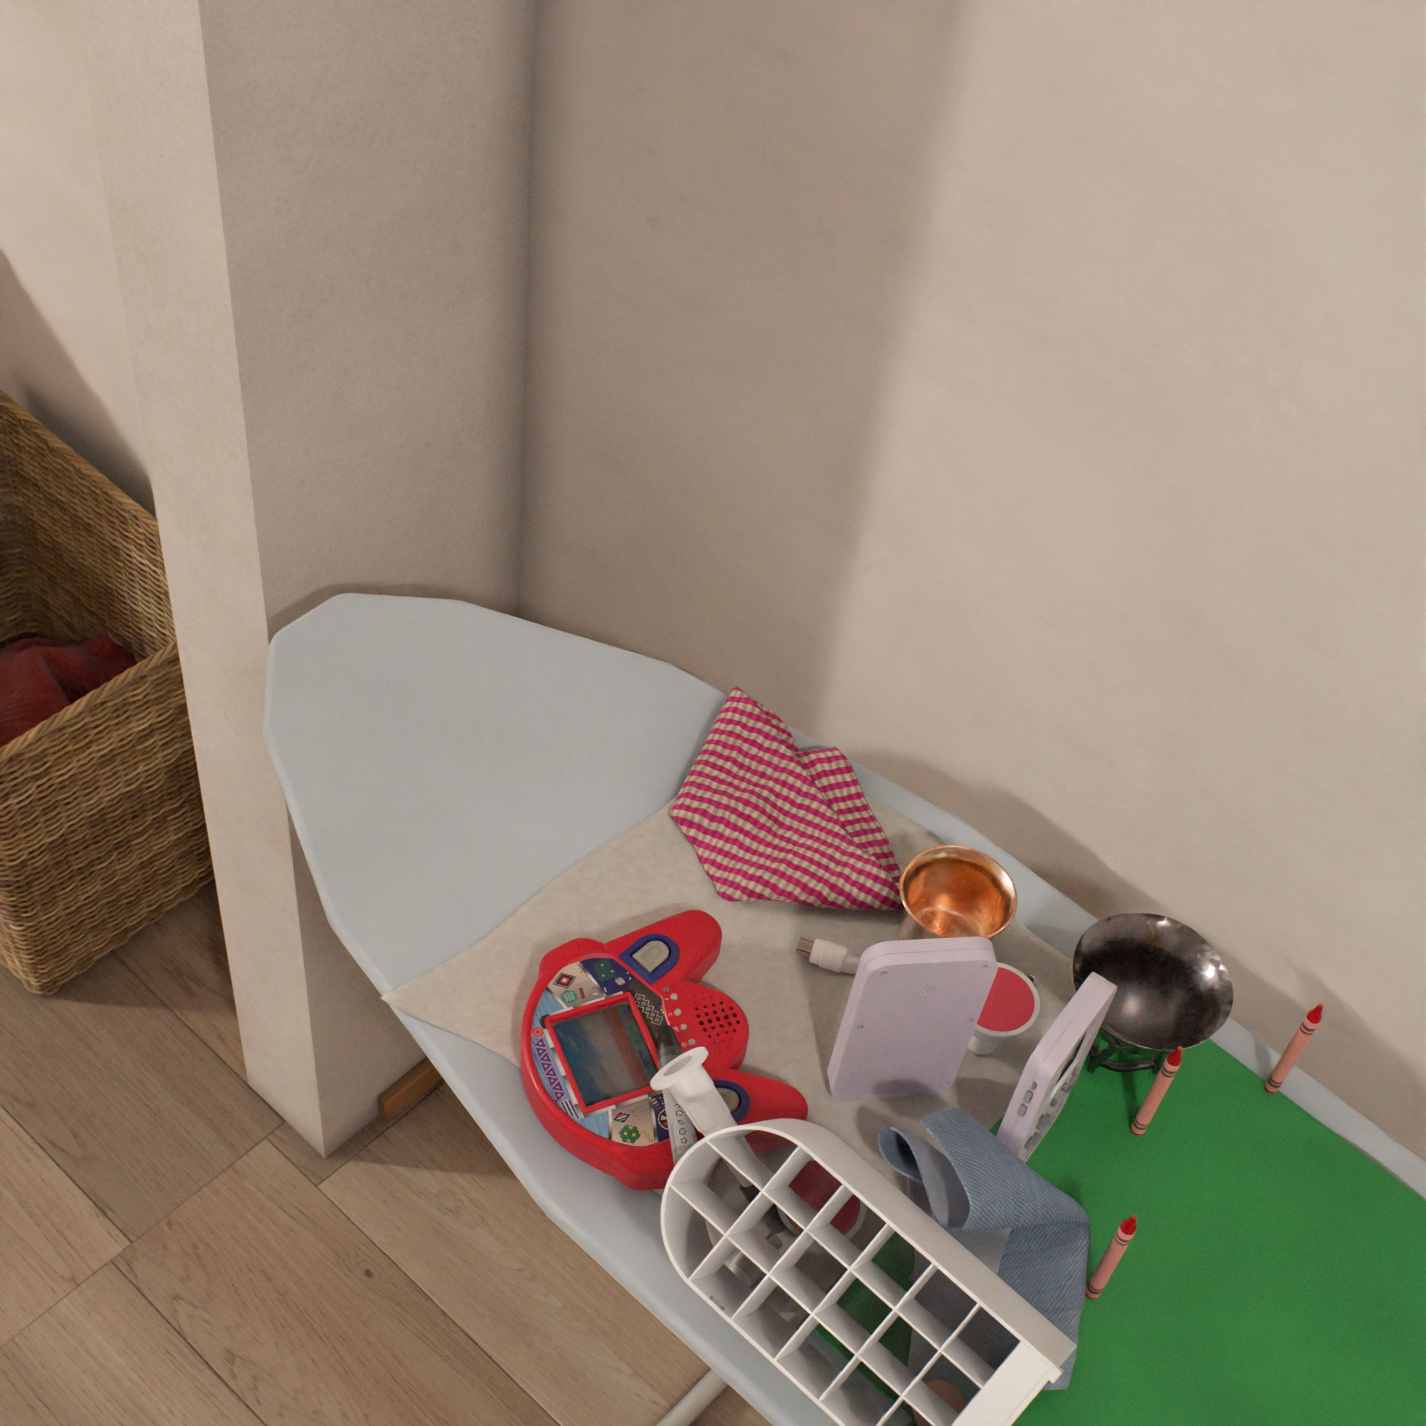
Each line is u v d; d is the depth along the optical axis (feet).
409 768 4.272
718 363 4.444
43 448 7.063
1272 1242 3.734
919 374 4.028
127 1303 6.448
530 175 4.542
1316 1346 3.612
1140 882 4.409
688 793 4.212
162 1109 6.887
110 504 6.885
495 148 4.397
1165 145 3.338
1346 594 3.585
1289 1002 4.284
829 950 4.006
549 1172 3.710
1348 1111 3.941
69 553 7.341
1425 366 3.225
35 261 6.566
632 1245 3.633
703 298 4.360
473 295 4.645
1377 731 3.708
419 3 3.965
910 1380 3.284
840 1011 3.982
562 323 4.762
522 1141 3.745
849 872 4.114
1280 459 3.524
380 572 5.021
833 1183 3.569
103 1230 6.595
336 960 6.051
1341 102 3.078
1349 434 3.396
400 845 4.144
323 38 3.828
